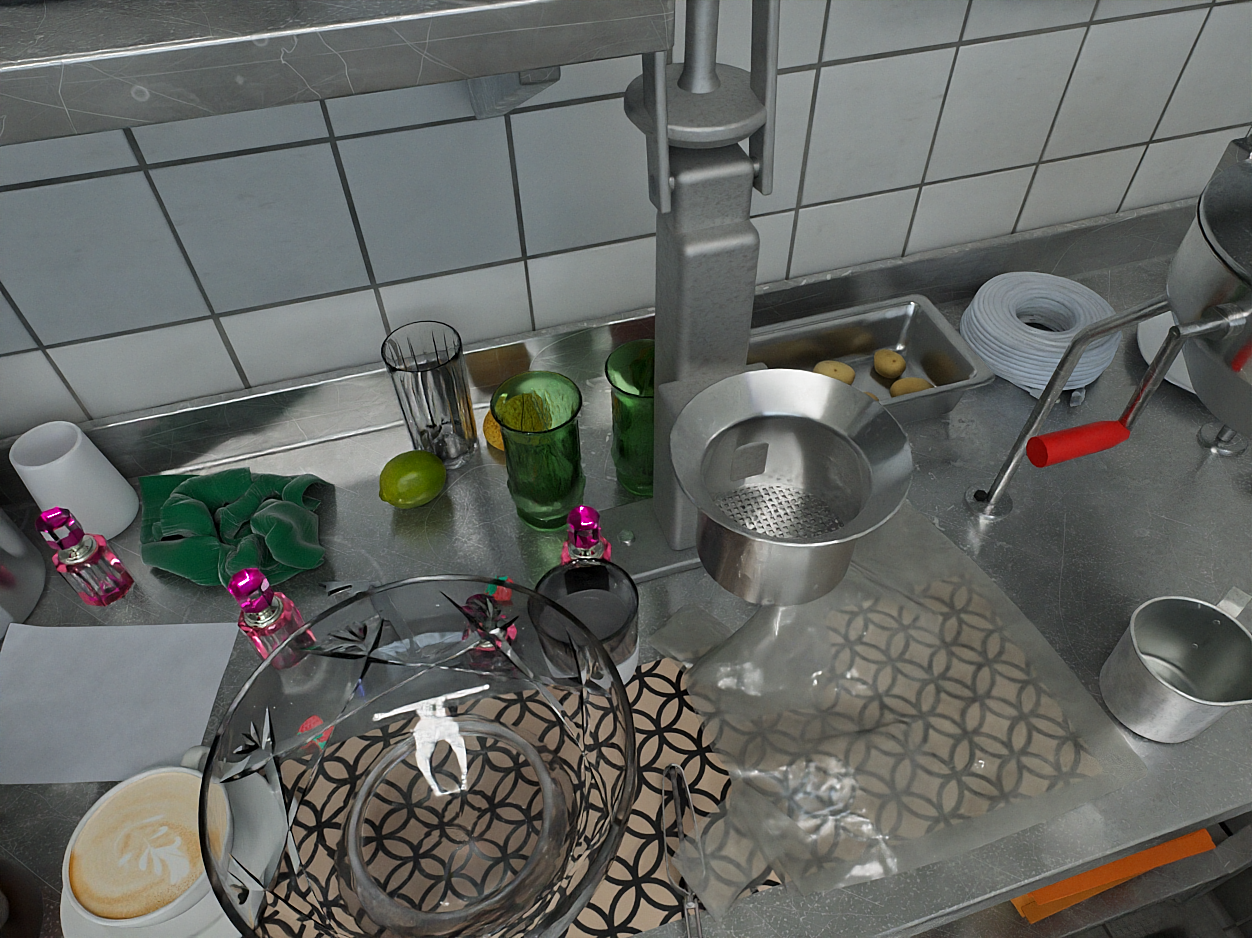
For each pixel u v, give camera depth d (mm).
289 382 894
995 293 1020
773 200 924
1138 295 1107
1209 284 604
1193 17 915
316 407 916
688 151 567
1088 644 773
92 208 721
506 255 874
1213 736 715
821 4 783
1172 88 977
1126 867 1191
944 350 967
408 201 801
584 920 626
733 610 801
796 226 961
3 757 713
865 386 996
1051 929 1259
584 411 976
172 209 742
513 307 923
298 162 745
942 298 1086
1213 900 1461
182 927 617
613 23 442
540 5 425
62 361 812
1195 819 671
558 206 852
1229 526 859
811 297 1017
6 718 736
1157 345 1031
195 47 394
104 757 711
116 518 850
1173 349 589
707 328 626
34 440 817
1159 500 882
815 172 914
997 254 1059
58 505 810
